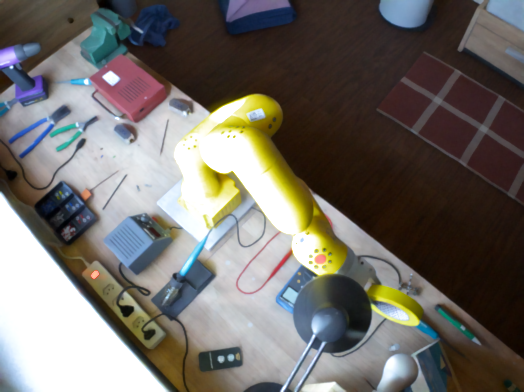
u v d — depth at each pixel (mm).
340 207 2091
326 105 2368
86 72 1396
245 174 651
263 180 651
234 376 957
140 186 1189
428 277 1913
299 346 982
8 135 1295
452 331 975
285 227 689
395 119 2298
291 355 973
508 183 2100
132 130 1276
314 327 580
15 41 2052
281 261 1067
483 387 911
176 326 1014
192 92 2449
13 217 952
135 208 1159
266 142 643
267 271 1067
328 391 486
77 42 1467
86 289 1161
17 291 871
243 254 1089
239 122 718
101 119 1301
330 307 581
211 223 1080
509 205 2051
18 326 837
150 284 1063
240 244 1037
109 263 1092
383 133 2272
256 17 2567
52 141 1274
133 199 1172
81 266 1091
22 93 1296
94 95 1347
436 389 780
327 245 717
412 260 1954
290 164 2209
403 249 1980
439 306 989
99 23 1325
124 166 1220
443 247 1973
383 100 2359
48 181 1211
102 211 1159
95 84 1293
